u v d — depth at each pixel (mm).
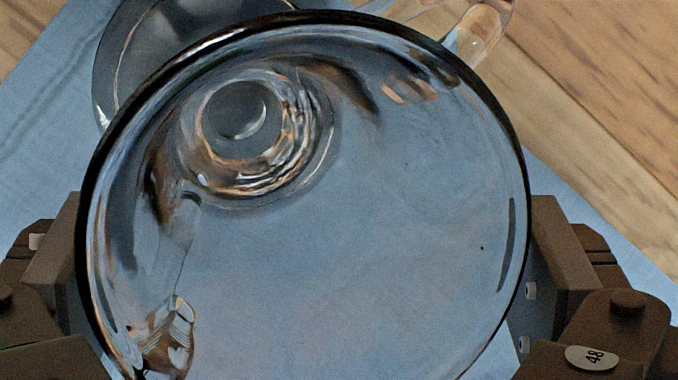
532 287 146
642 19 263
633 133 272
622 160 274
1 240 260
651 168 275
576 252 143
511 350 282
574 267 139
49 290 140
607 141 272
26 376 106
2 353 111
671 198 279
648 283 284
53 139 255
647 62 267
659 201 279
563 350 107
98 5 247
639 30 264
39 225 168
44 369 107
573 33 262
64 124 254
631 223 279
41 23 248
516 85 265
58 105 252
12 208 258
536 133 269
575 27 262
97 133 255
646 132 272
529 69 264
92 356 110
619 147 273
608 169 274
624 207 278
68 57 250
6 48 248
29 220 260
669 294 286
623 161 274
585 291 132
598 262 149
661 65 267
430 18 257
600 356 105
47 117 253
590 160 273
